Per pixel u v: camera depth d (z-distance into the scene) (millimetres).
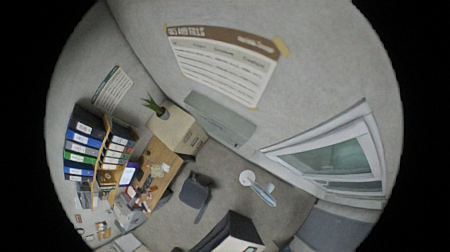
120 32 257
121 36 293
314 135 314
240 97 402
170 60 419
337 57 74
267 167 927
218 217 1593
